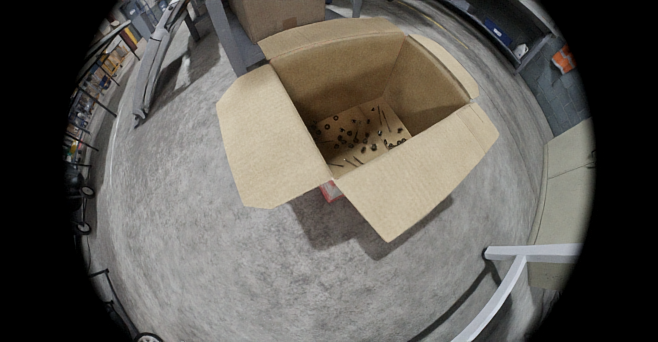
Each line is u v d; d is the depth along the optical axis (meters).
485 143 0.174
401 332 0.285
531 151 0.506
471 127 0.186
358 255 0.376
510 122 0.548
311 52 0.244
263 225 0.391
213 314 0.278
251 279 0.343
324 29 0.248
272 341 0.269
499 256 0.260
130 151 0.433
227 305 0.303
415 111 0.399
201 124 0.471
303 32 0.245
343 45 0.256
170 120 0.480
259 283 0.342
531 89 0.847
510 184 0.433
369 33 0.249
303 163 0.175
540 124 0.645
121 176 0.385
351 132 0.449
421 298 0.327
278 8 0.337
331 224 0.398
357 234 0.392
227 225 0.384
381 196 0.158
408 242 0.385
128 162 0.413
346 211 0.408
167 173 0.415
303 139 0.183
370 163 0.174
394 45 0.298
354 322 0.310
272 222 0.394
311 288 0.346
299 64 0.258
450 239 0.382
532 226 0.355
